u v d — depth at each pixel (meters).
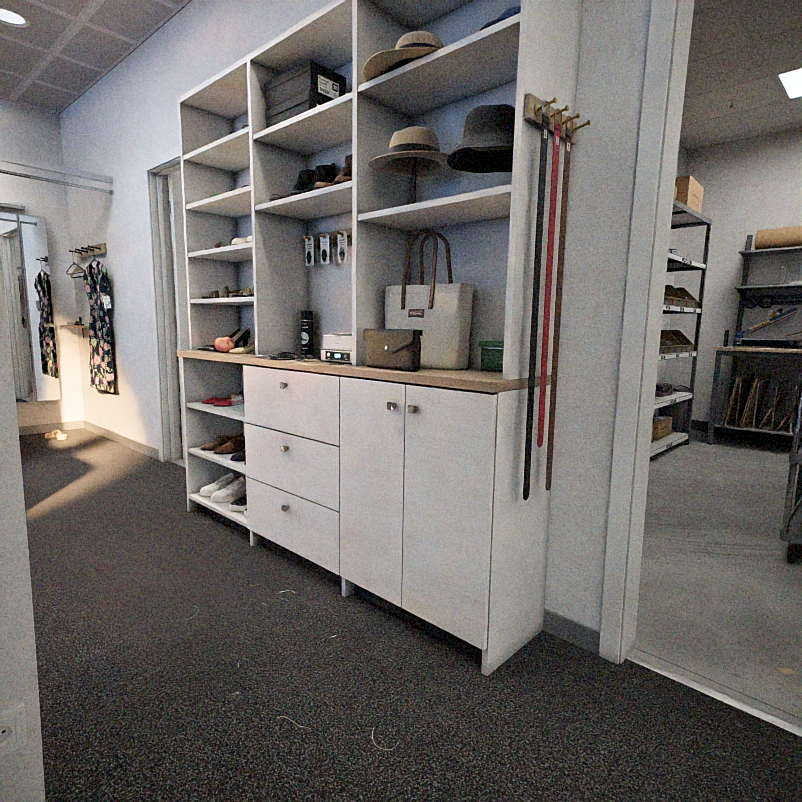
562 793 1.214
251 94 2.248
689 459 4.324
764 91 4.133
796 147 4.872
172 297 3.878
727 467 4.095
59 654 1.687
